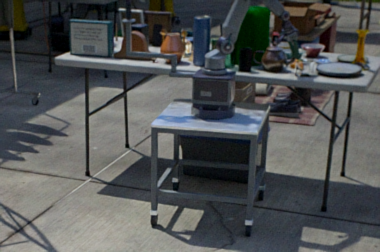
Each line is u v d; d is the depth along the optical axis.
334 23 7.740
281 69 4.090
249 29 4.150
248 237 3.922
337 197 4.419
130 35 3.938
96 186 4.599
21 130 5.664
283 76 3.996
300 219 4.130
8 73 7.398
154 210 4.018
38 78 7.199
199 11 11.001
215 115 3.880
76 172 4.826
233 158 4.579
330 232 3.974
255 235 3.944
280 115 5.932
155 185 3.957
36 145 5.334
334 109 4.017
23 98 6.521
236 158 4.571
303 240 3.885
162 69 4.222
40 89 6.808
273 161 5.001
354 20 10.204
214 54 3.834
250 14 4.119
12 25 5.749
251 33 4.141
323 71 4.015
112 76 7.261
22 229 4.026
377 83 6.955
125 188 4.566
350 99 4.506
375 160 5.010
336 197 4.419
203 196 3.910
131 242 3.873
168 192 3.954
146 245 3.840
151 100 6.440
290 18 6.801
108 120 5.895
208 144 4.598
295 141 5.390
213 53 3.841
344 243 3.851
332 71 4.020
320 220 4.116
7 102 6.402
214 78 3.824
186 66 4.229
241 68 4.087
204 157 4.655
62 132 5.613
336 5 11.487
